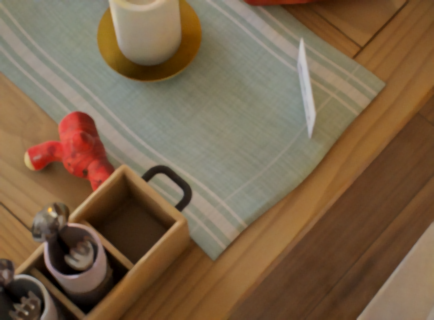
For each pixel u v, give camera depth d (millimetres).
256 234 984
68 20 1070
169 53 1036
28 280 841
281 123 1024
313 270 1739
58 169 1010
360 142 1017
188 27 1059
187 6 1063
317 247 1754
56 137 1023
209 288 965
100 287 892
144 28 968
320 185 1001
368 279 1733
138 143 1018
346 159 1011
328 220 1772
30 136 1023
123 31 989
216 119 1027
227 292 963
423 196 1786
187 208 992
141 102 1035
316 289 1727
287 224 987
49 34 1064
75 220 913
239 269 971
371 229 1765
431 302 1256
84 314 949
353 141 1018
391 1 1075
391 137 1038
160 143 1018
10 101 1038
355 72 1044
